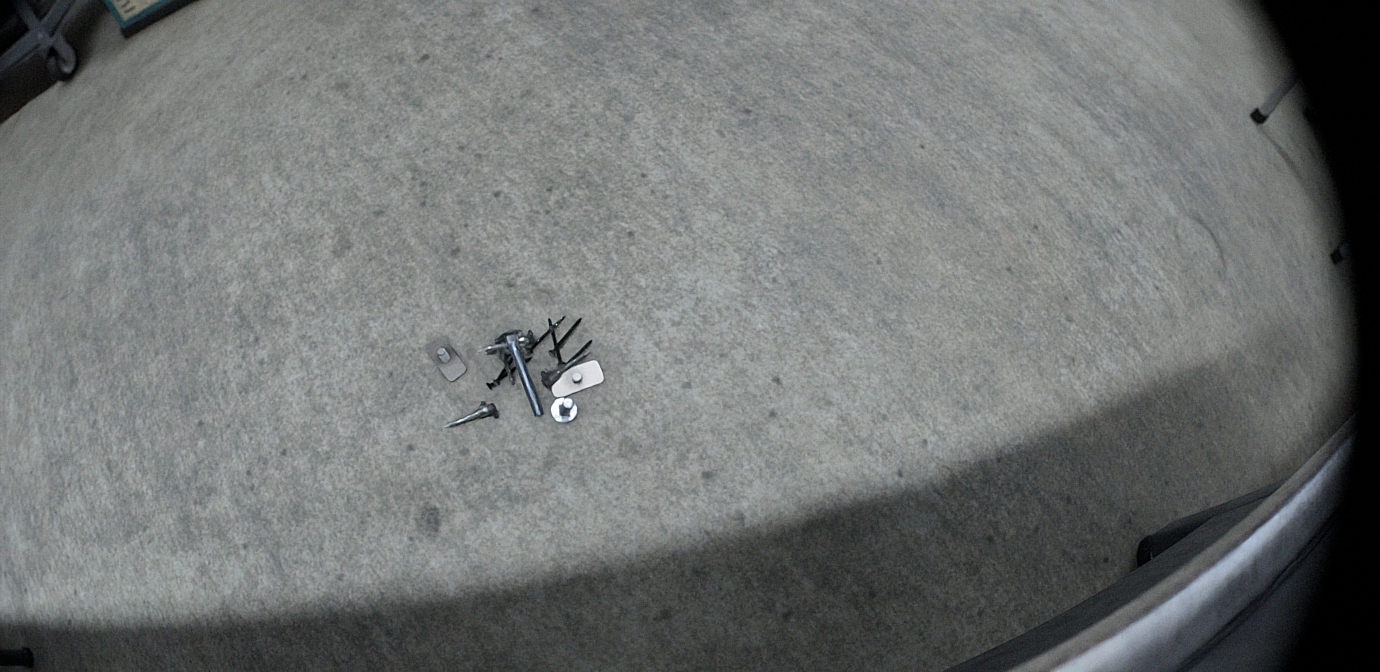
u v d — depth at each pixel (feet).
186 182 2.251
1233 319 1.890
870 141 2.192
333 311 1.970
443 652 1.567
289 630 1.577
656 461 1.764
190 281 2.047
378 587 1.635
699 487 1.734
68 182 2.359
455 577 1.648
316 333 1.941
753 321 1.918
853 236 2.030
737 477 1.741
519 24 2.488
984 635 1.531
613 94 2.292
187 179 2.257
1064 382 1.814
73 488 1.727
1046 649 0.916
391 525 1.704
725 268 1.989
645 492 1.732
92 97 2.644
